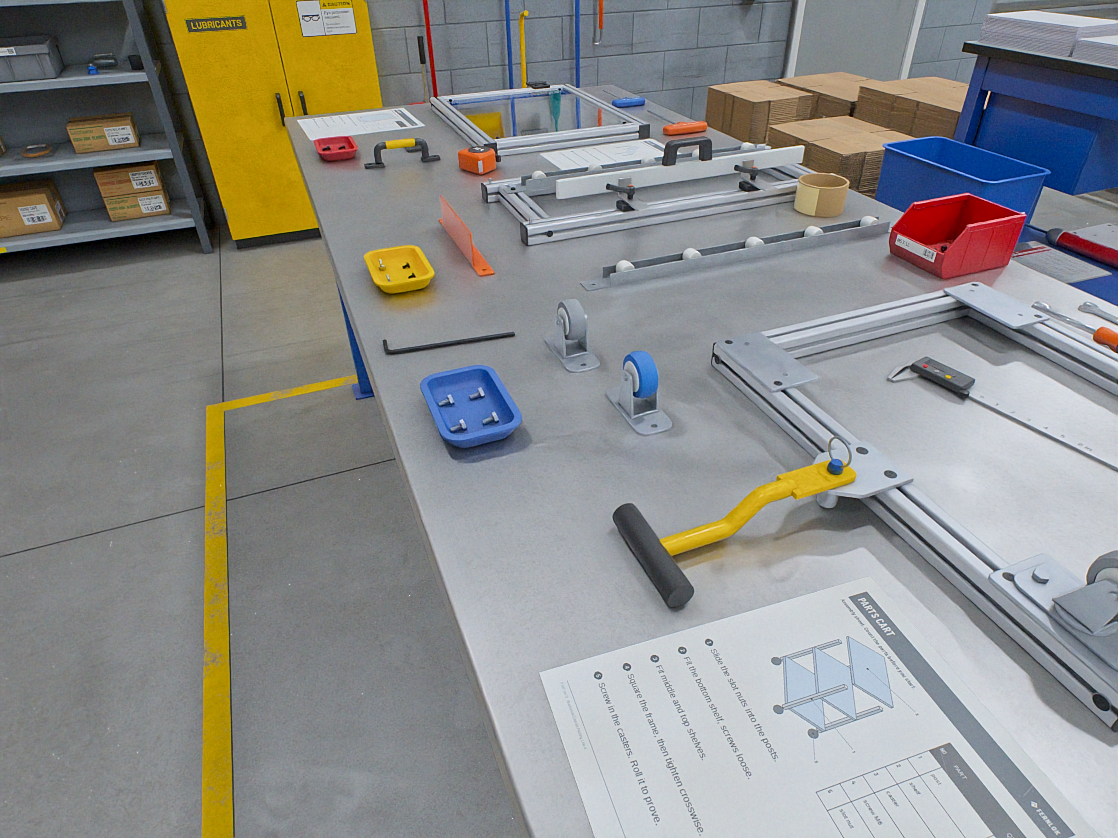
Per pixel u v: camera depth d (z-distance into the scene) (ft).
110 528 5.992
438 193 4.463
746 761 1.492
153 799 4.161
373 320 3.107
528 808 1.422
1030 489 2.165
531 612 1.815
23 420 7.282
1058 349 2.750
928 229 3.623
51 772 4.300
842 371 2.720
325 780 4.238
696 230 3.903
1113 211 11.651
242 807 4.118
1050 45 7.320
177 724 4.542
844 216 4.045
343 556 5.697
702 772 1.475
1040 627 1.645
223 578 5.525
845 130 9.612
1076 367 2.670
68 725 4.547
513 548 1.996
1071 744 1.514
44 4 9.414
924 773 1.467
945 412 2.495
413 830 4.002
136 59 9.413
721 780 1.461
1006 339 2.899
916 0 14.225
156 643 5.046
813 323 2.827
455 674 4.810
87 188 10.695
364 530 5.931
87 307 9.338
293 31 9.509
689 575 1.908
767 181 4.565
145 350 8.405
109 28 9.796
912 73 15.288
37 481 6.499
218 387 7.734
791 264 3.523
